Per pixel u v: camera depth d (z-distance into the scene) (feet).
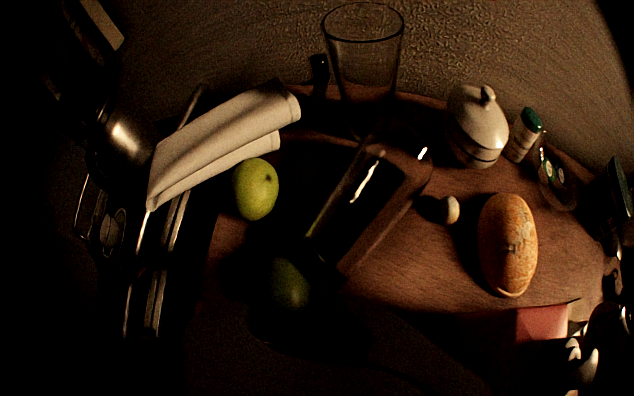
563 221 0.626
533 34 0.428
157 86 1.414
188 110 1.027
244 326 0.208
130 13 0.666
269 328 0.805
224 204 1.035
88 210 4.019
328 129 1.047
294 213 0.939
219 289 0.897
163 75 1.293
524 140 0.657
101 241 1.155
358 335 0.245
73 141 2.927
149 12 0.728
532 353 0.249
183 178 0.721
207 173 0.798
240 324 0.212
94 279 4.746
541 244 0.646
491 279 0.647
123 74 1.213
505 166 0.805
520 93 0.727
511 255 0.571
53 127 1.798
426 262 0.770
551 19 0.287
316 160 1.002
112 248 1.236
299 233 0.907
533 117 0.569
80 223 3.636
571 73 0.377
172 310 4.082
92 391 2.823
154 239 1.219
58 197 2.498
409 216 0.838
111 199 1.626
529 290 0.611
